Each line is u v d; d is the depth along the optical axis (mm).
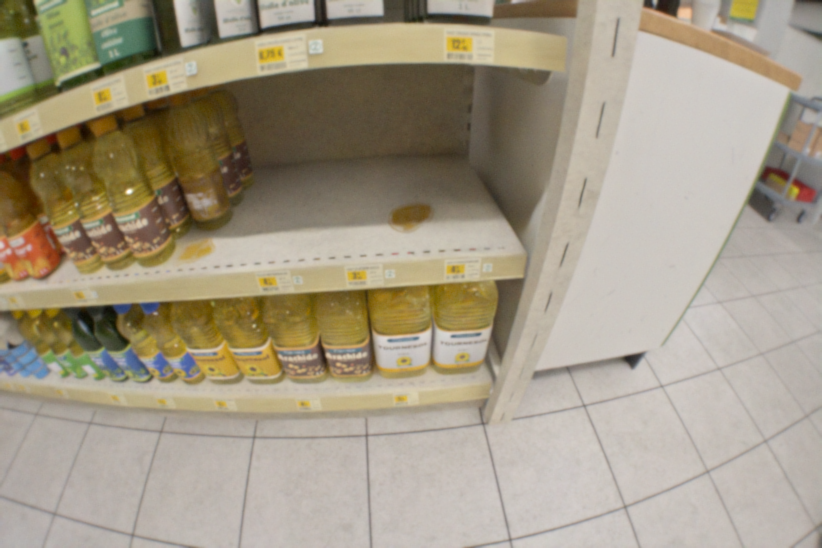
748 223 1721
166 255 525
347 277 529
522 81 581
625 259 617
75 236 452
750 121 424
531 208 623
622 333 783
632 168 486
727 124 430
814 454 584
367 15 326
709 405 795
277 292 529
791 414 705
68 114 297
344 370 740
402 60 336
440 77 762
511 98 646
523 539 599
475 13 332
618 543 559
